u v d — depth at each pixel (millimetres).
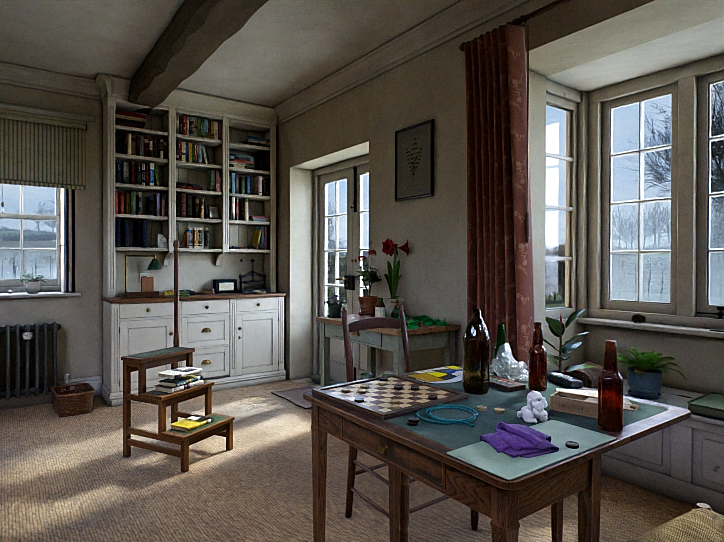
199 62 3319
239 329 4615
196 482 2623
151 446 2864
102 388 4286
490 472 1033
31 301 4046
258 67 3933
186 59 3272
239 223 4879
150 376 4194
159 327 4233
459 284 3089
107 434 3351
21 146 3949
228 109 4732
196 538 2089
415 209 3418
